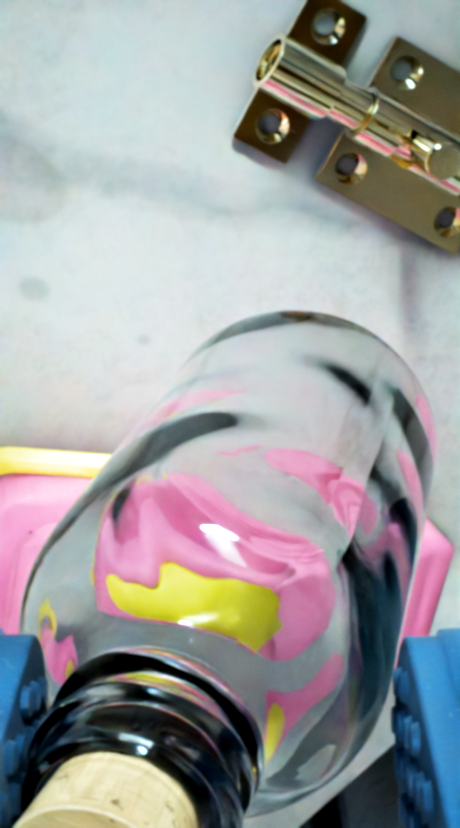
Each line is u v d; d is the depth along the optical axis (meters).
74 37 0.268
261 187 0.291
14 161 0.276
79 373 0.299
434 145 0.264
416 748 0.112
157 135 0.281
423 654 0.120
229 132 0.284
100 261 0.289
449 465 0.334
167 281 0.295
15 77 0.269
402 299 0.311
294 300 0.305
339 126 0.290
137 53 0.273
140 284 0.294
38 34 0.266
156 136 0.281
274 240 0.297
